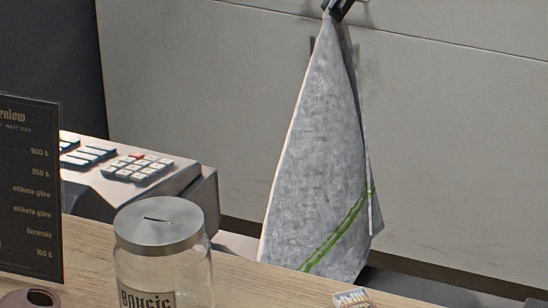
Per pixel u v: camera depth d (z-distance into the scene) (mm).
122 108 3315
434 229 3182
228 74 3162
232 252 2072
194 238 1447
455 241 3179
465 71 2953
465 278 3285
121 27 3198
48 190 1531
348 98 1912
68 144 2021
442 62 2961
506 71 2920
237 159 3273
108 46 3238
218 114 3227
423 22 2928
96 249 1641
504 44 2891
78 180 1912
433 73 2981
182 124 3277
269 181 3273
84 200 1757
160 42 3181
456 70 2959
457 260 3203
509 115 2970
